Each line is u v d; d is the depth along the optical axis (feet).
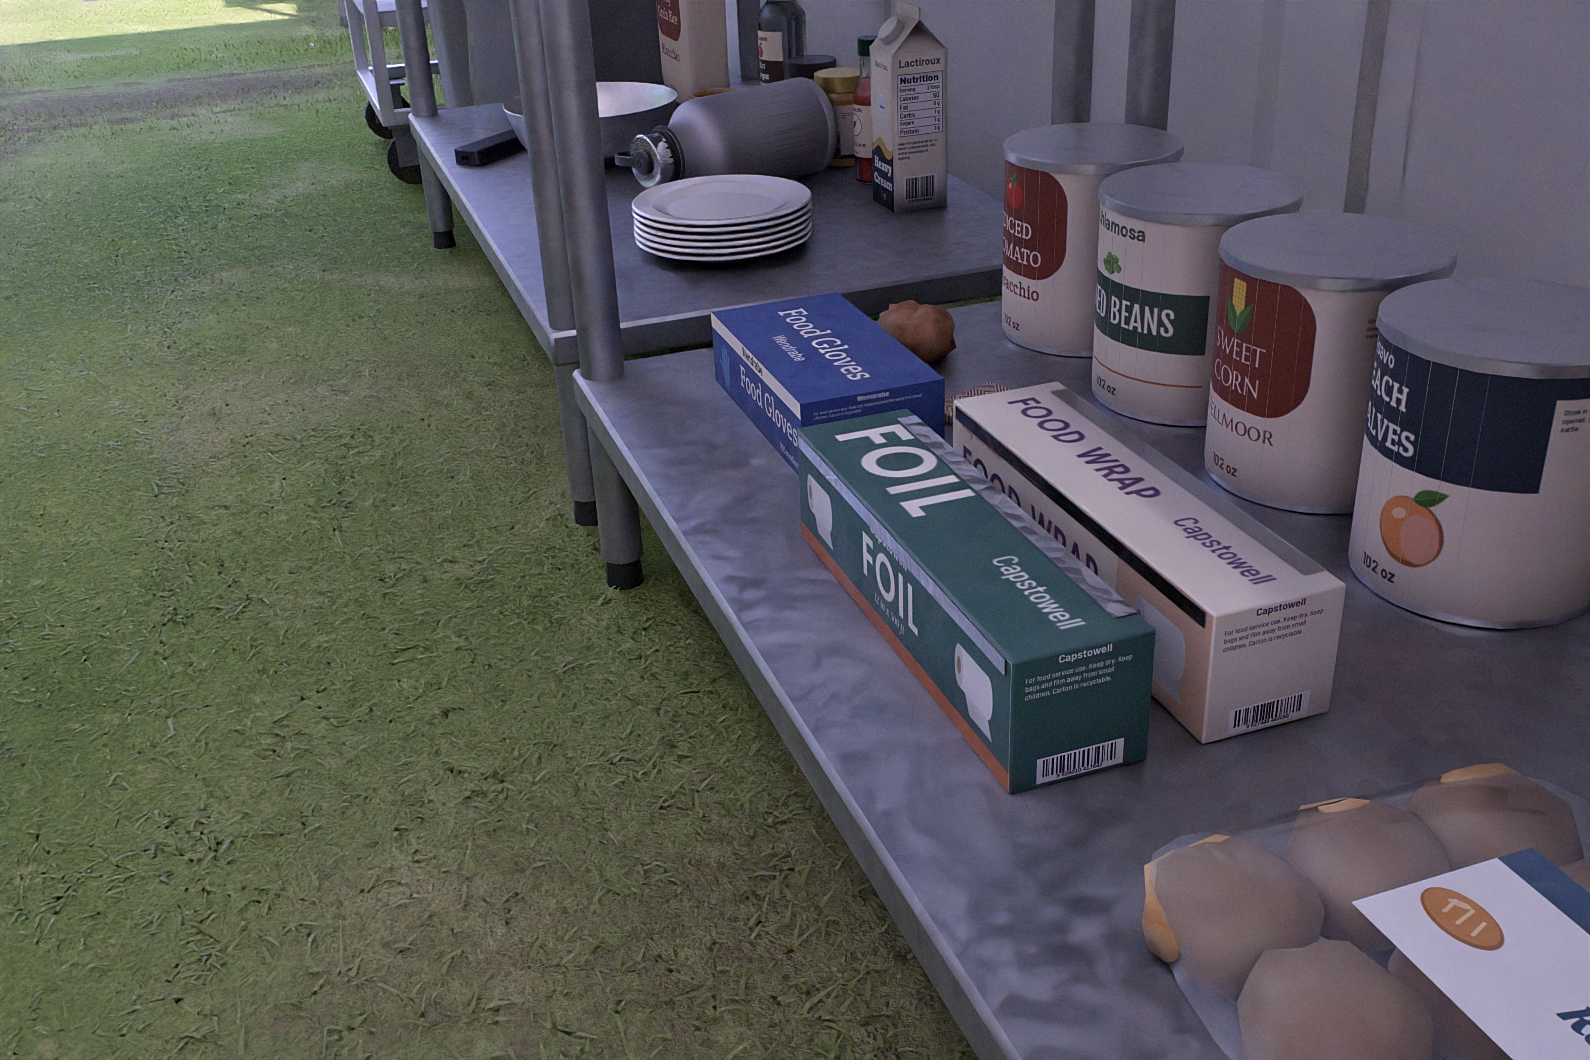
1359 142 5.036
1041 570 2.875
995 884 2.516
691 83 7.863
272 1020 3.309
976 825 2.654
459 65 8.467
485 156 7.081
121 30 16.066
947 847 2.605
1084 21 5.160
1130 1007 2.261
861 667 3.121
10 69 14.314
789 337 4.248
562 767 4.088
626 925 3.528
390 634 4.750
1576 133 4.216
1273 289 3.453
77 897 3.701
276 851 3.824
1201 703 2.804
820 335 4.251
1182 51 5.915
